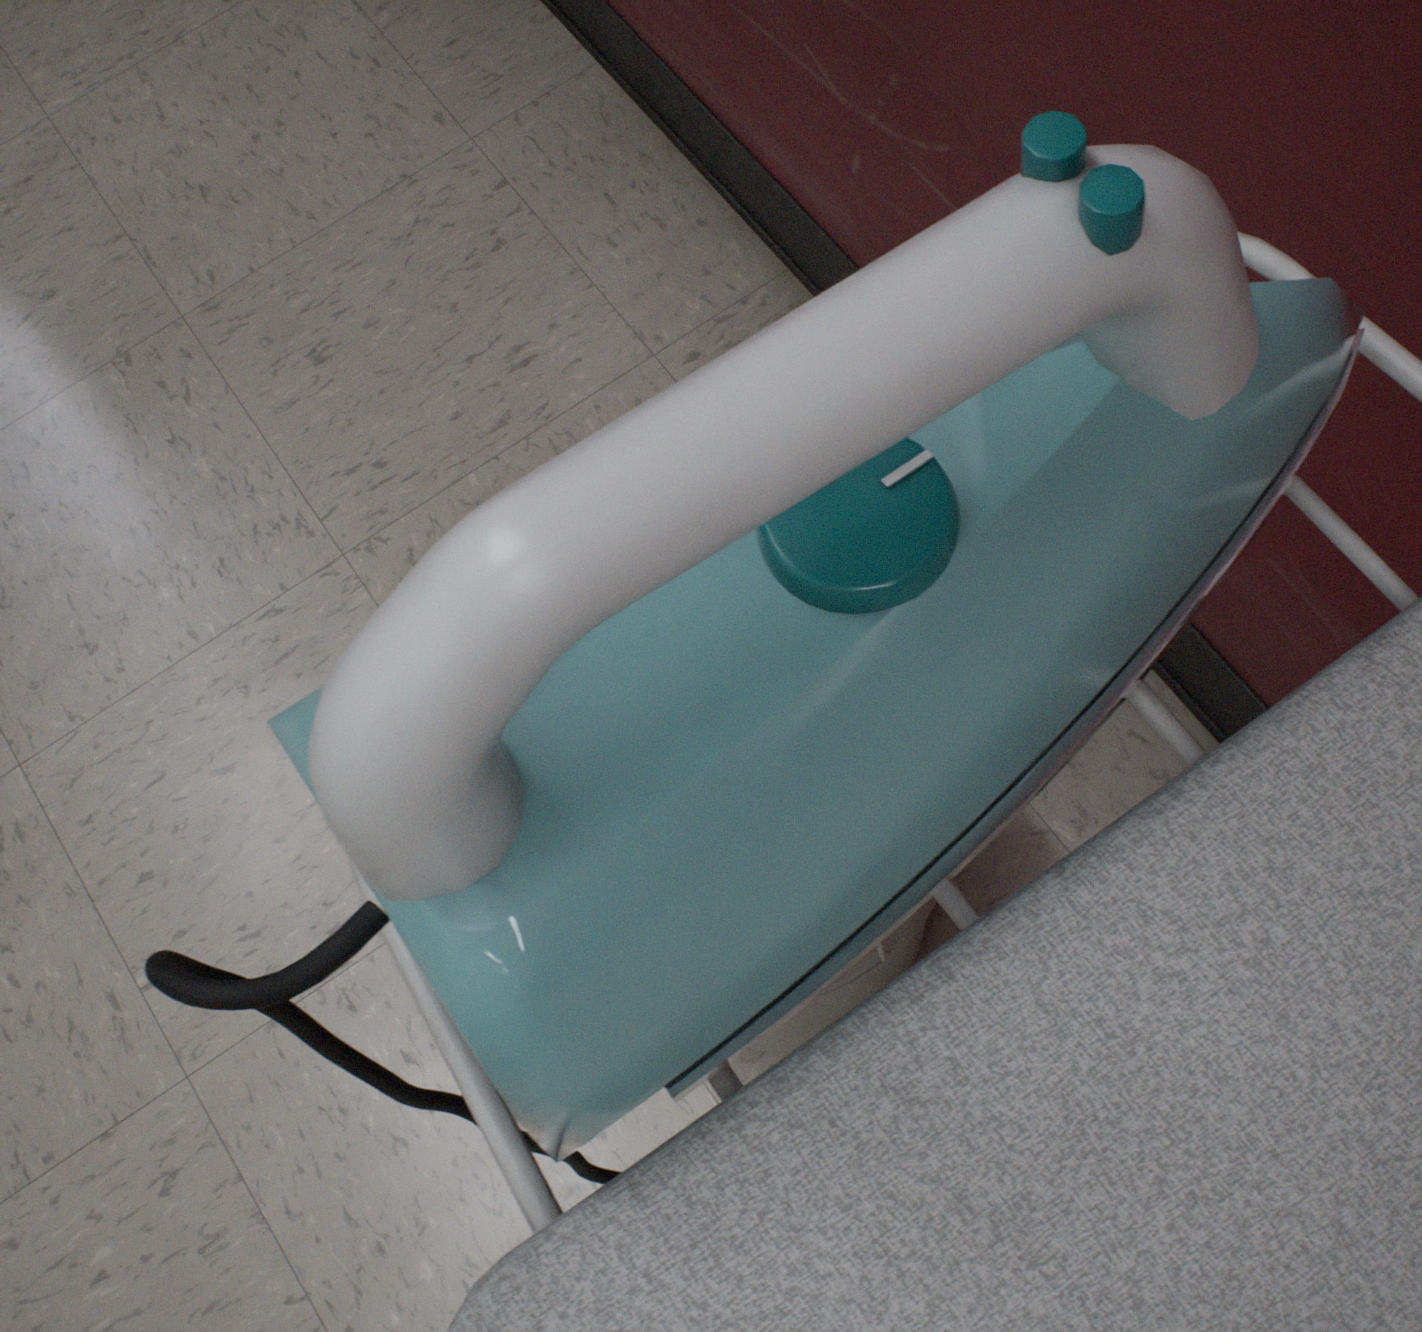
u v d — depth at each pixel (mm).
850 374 321
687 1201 386
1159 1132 379
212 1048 1342
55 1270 1287
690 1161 389
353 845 344
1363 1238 365
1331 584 1059
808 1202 382
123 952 1383
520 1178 410
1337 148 811
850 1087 391
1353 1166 371
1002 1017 393
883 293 326
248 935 1376
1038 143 331
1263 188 881
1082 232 330
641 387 1536
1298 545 1067
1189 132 909
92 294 1657
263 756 1437
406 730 319
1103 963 395
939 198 1225
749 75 1396
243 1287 1266
